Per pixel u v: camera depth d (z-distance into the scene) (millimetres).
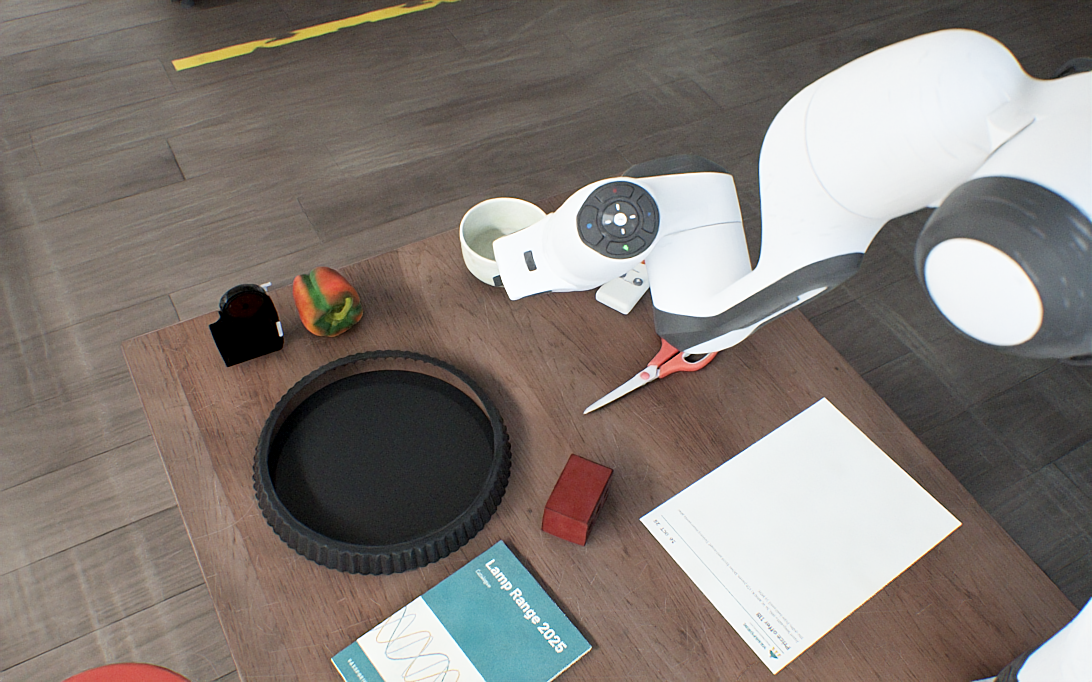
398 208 2402
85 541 1793
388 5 2980
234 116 2601
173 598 1730
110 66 2716
